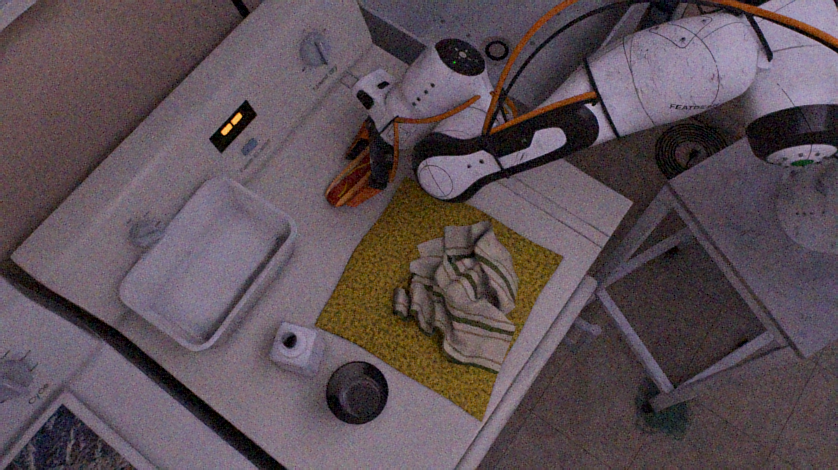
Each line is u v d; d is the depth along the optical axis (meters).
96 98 1.089
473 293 1.009
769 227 1.175
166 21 1.123
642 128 0.763
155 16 1.096
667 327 1.978
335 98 1.212
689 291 2.017
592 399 1.906
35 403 0.994
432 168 0.842
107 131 1.154
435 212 1.125
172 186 1.023
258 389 1.026
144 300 1.042
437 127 0.878
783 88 0.685
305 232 1.119
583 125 0.744
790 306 1.123
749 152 1.229
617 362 1.943
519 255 1.095
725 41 0.665
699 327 1.976
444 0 1.711
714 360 1.941
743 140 1.238
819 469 1.829
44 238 0.935
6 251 1.113
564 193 1.138
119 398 1.024
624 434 1.870
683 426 1.875
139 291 1.031
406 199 1.134
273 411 1.014
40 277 0.918
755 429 1.870
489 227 1.038
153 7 1.081
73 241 0.936
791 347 1.115
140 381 1.033
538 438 1.870
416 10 1.613
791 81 0.681
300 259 1.102
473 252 1.041
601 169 2.168
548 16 0.660
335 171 1.159
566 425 1.881
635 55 0.717
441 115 0.873
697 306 1.999
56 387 1.013
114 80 1.100
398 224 1.118
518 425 1.883
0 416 0.956
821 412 1.883
